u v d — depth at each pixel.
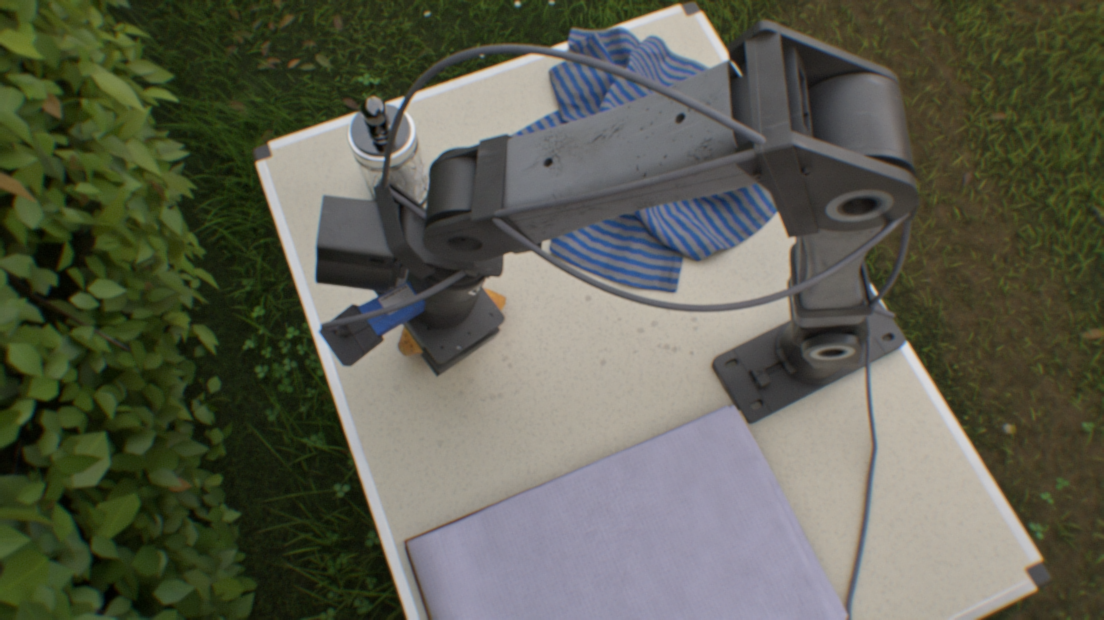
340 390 0.819
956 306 1.621
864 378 0.829
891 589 0.753
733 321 0.852
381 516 0.773
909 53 1.856
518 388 0.822
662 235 0.868
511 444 0.801
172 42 1.850
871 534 0.771
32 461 0.819
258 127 1.765
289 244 0.880
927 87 1.820
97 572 0.880
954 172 1.738
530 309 0.855
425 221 0.557
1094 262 1.660
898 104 0.476
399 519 0.773
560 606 0.727
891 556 0.764
